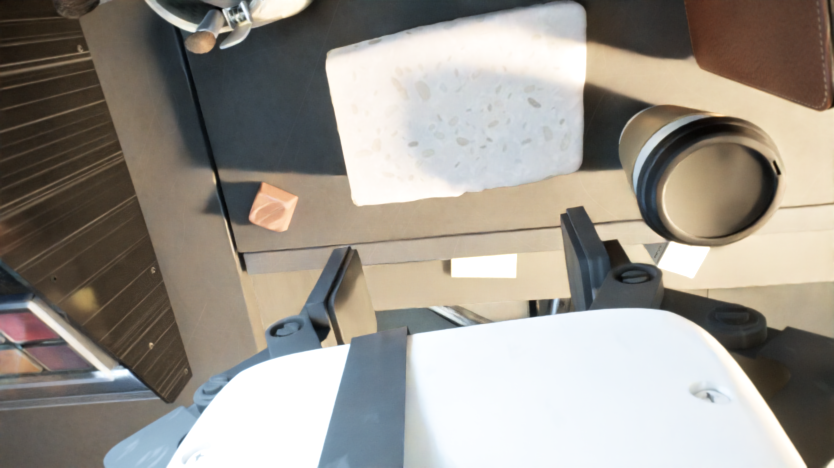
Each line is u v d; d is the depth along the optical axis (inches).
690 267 21.67
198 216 17.44
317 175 16.63
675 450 3.14
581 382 3.76
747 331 4.84
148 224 17.68
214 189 17.07
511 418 3.53
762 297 54.76
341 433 3.57
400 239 17.38
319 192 16.81
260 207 16.57
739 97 14.89
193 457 4.12
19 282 13.42
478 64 13.13
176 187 17.15
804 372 4.43
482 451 3.32
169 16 10.98
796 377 4.40
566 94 13.18
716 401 3.52
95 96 15.92
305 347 5.69
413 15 14.81
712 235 11.99
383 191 14.50
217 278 18.18
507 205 16.46
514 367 4.05
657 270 5.56
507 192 16.32
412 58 13.23
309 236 17.37
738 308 5.01
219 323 18.80
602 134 15.50
